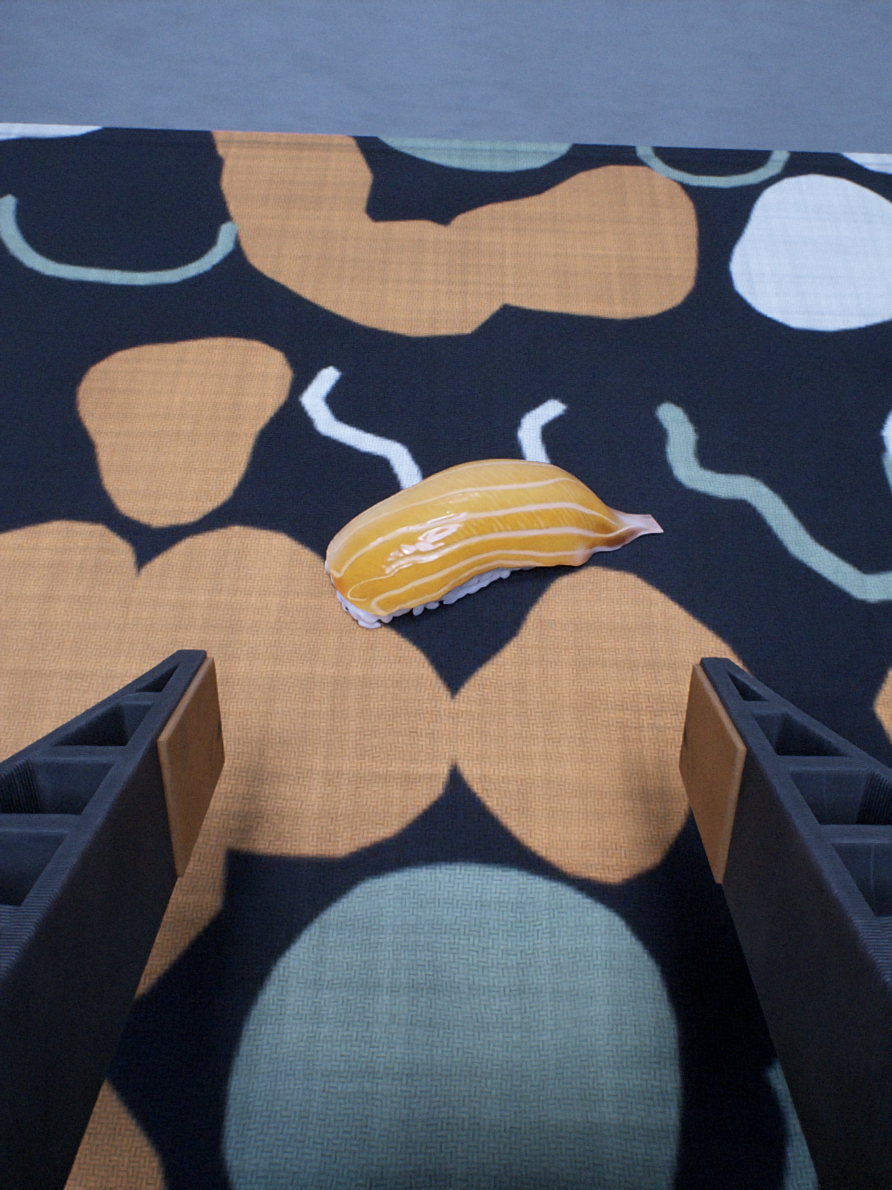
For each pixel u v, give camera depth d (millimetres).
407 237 266
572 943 164
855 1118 78
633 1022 157
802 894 90
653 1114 150
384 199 275
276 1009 157
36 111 385
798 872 91
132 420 226
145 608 198
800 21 346
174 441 223
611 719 187
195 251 260
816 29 348
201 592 201
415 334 245
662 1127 149
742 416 232
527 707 188
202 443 223
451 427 228
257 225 267
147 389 232
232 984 159
